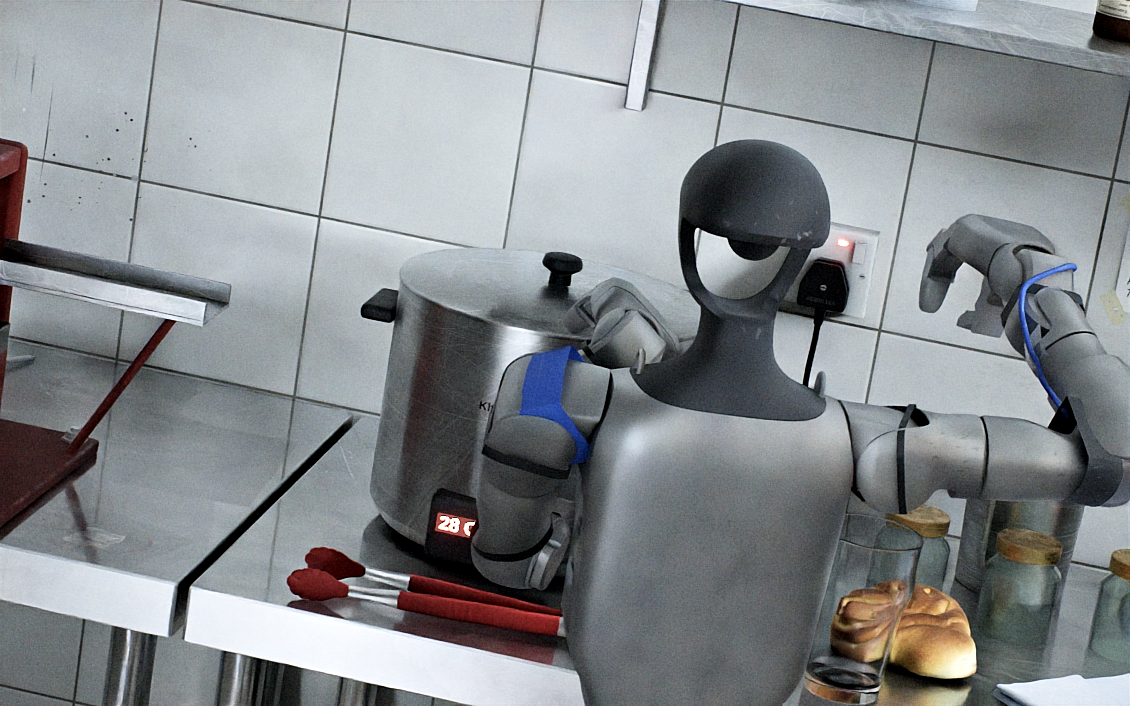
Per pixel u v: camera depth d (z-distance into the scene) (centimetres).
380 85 332.2
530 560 262.1
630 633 249.4
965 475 251.8
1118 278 321.9
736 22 323.5
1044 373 261.5
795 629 250.9
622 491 246.0
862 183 324.8
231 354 342.3
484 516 258.0
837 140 324.3
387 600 283.3
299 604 282.6
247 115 335.7
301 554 295.1
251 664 286.5
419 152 333.1
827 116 323.9
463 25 329.0
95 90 338.3
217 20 334.0
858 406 252.7
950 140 322.1
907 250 325.5
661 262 330.8
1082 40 298.1
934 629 289.8
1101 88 318.0
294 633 281.7
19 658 355.4
